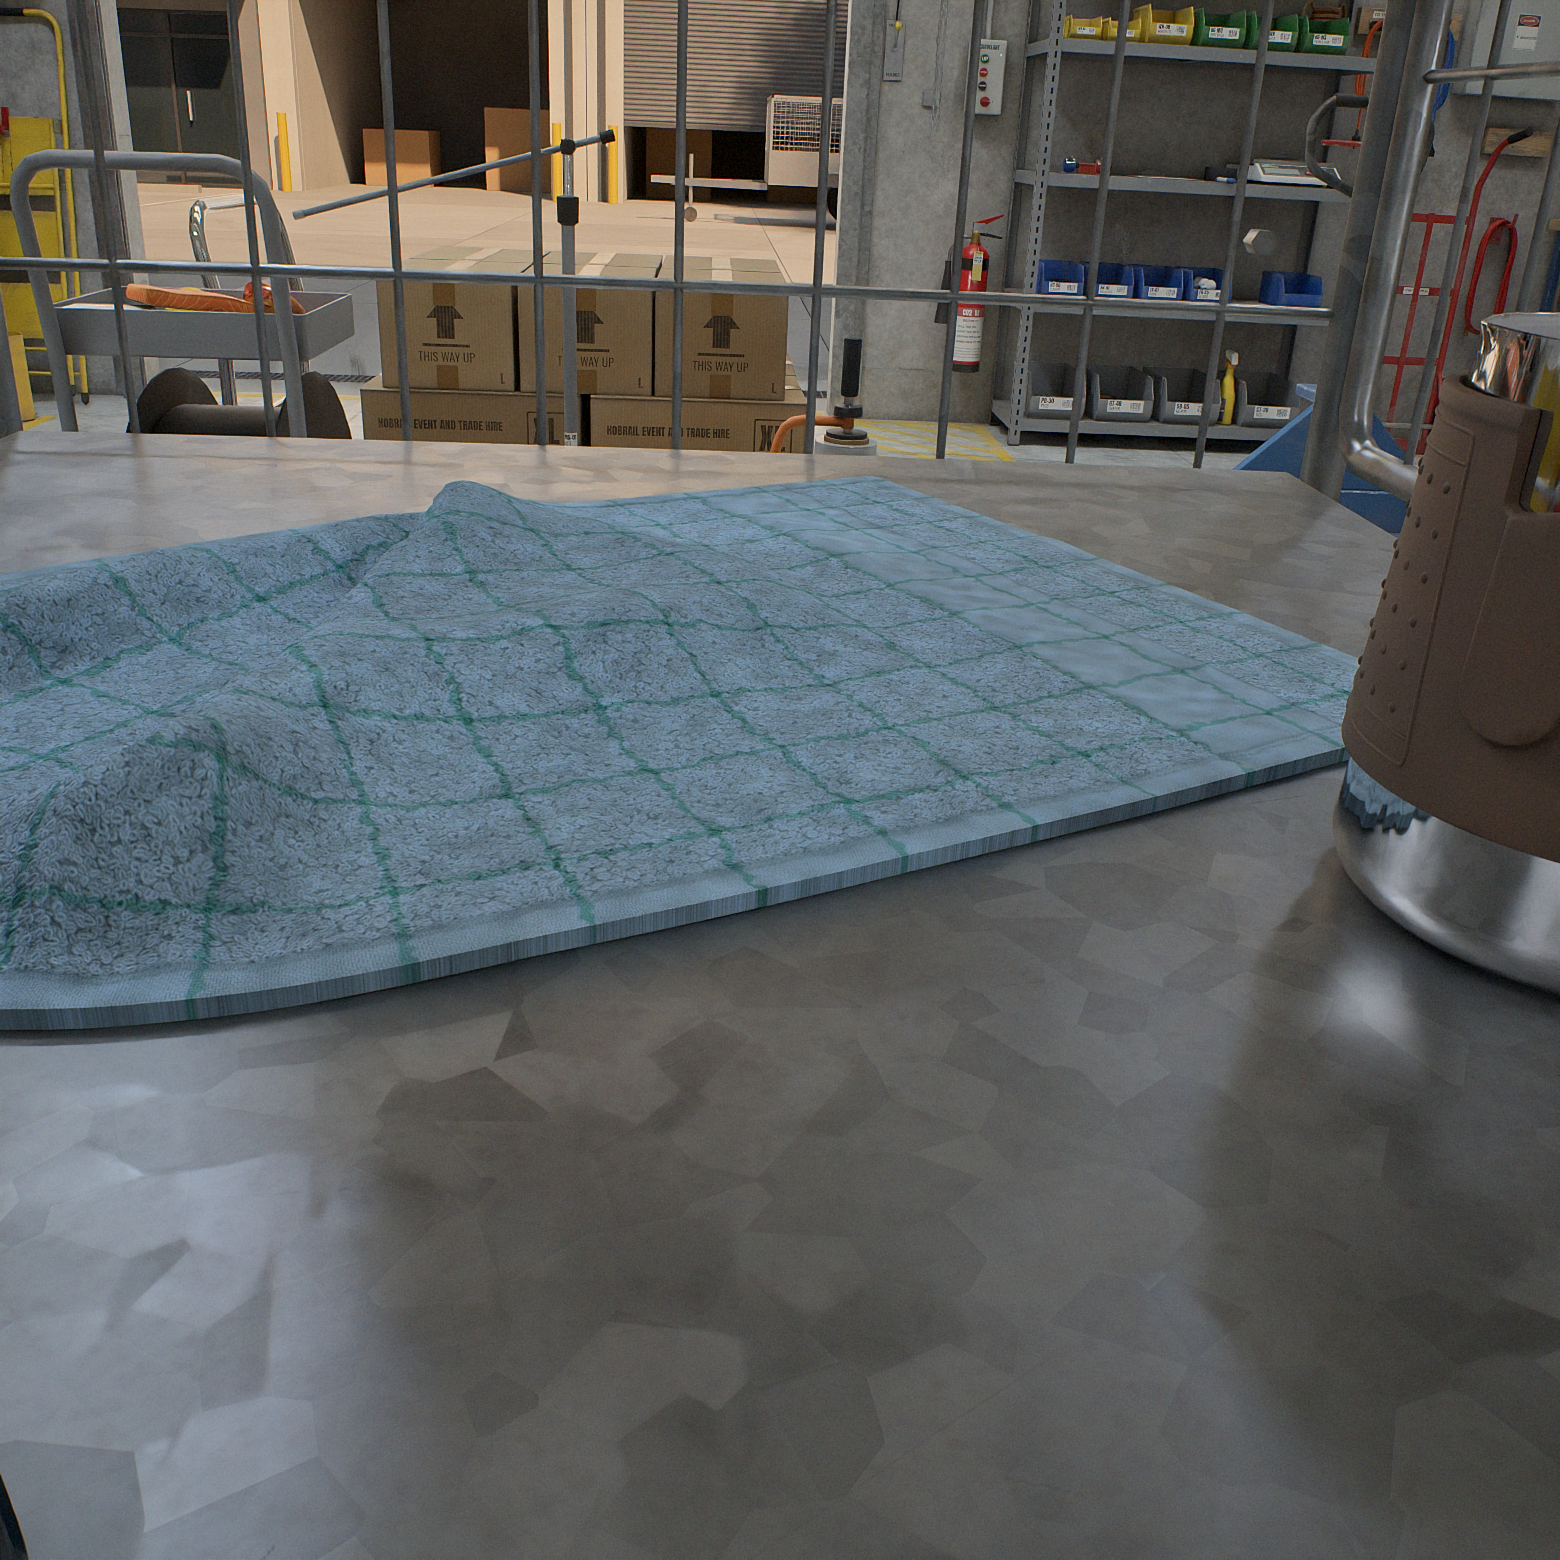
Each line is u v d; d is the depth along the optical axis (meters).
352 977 0.238
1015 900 0.280
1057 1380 0.171
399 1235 0.189
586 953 0.255
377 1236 0.188
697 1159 0.205
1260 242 0.650
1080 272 5.154
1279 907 0.282
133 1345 0.169
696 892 0.269
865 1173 0.204
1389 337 5.667
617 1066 0.225
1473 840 0.251
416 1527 0.149
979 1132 0.214
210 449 0.621
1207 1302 0.184
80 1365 0.166
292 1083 0.217
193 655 0.372
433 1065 0.223
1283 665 0.405
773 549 0.491
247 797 0.268
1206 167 5.162
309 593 0.412
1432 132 3.713
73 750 0.315
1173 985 0.254
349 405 5.516
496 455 0.632
